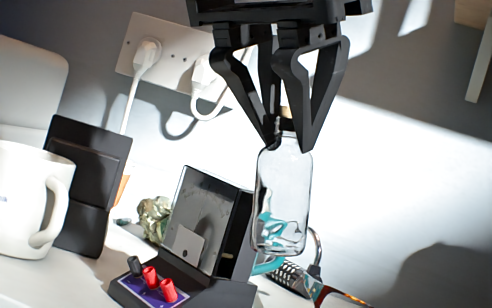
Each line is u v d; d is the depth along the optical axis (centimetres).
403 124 100.8
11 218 68.8
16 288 61.2
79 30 112.6
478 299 97.8
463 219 98.6
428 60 100.2
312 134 52.6
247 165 105.8
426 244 99.6
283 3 52.0
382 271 100.9
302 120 51.1
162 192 108.6
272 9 49.4
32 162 68.6
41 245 70.9
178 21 108.8
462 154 98.8
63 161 75.3
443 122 99.5
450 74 99.5
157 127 109.1
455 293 98.5
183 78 104.6
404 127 100.8
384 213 101.1
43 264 71.2
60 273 70.1
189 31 104.6
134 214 109.6
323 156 103.2
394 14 101.5
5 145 73.8
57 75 102.8
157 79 105.5
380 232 101.1
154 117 109.3
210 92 103.6
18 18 115.2
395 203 100.7
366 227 101.6
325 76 51.5
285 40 49.0
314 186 103.4
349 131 102.5
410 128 100.6
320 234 103.0
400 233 100.5
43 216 70.1
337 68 50.9
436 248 99.3
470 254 98.2
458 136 99.0
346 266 102.1
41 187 69.3
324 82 51.6
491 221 97.7
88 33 112.2
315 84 52.2
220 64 53.7
